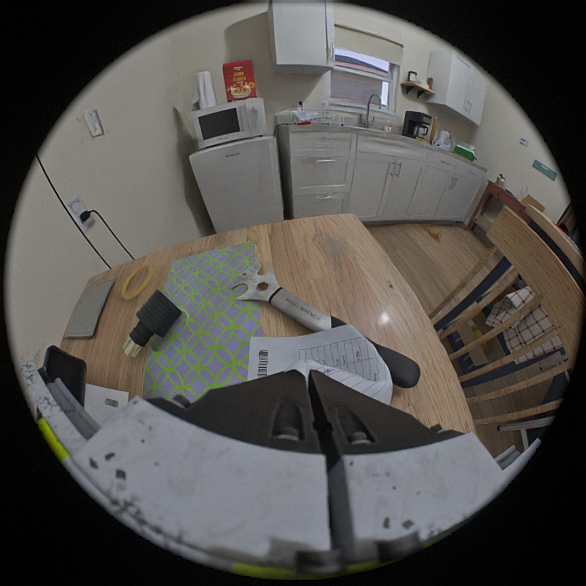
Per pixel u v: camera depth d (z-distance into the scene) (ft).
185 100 2.389
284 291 0.676
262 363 0.542
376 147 2.987
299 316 0.603
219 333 0.617
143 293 0.775
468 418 0.333
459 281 3.657
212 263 0.859
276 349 0.574
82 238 0.852
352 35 1.328
